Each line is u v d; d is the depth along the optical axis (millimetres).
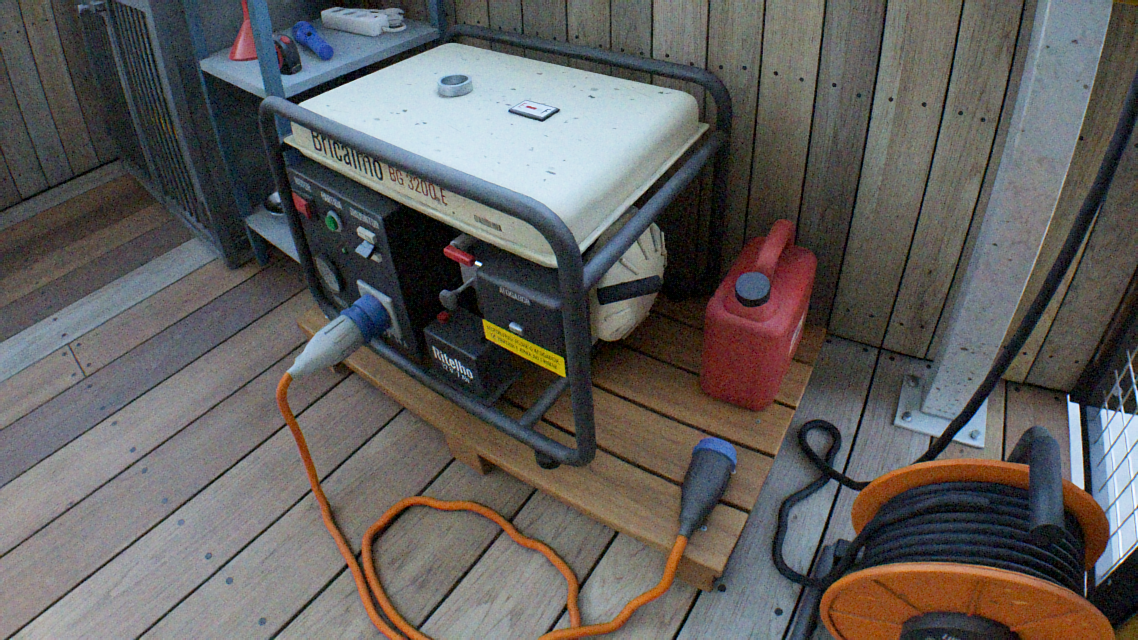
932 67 848
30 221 1225
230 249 1176
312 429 832
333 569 613
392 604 582
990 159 844
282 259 1243
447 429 774
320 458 782
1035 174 695
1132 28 687
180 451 734
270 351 979
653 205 715
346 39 1145
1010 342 484
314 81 960
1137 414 805
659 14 1042
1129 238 763
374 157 659
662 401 843
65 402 754
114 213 1322
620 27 1088
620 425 799
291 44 957
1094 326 825
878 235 975
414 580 620
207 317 1034
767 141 1019
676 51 1049
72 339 894
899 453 824
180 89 1034
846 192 977
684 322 1012
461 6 1265
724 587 637
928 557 435
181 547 585
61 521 556
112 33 1173
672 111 825
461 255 660
